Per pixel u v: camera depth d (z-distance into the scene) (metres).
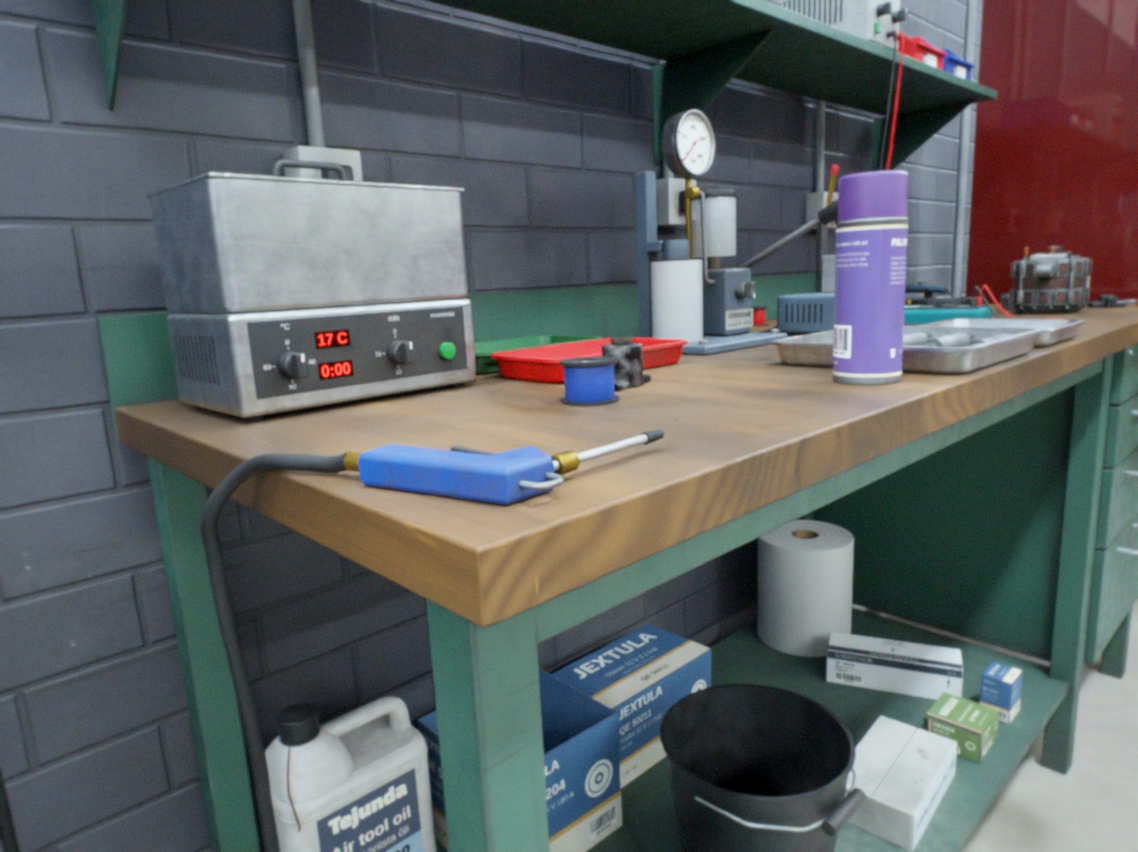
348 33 0.986
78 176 0.800
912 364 0.787
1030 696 1.400
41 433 0.803
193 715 0.877
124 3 0.716
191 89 0.865
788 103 1.717
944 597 1.632
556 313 1.256
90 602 0.853
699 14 1.123
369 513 0.405
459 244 0.813
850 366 0.732
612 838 1.096
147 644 0.900
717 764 1.087
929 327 1.004
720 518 0.462
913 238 2.265
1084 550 1.381
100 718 0.874
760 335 1.168
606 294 1.334
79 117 0.794
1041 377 0.905
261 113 0.922
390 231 0.751
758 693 1.079
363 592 1.096
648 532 0.415
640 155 1.397
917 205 2.258
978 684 1.448
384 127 1.036
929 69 1.549
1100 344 1.094
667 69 1.366
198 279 0.681
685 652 1.324
